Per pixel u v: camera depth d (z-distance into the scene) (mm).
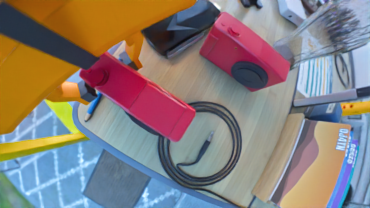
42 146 341
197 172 161
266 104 188
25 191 603
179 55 179
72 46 55
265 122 184
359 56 262
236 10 208
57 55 52
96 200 700
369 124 179
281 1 221
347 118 205
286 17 226
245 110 181
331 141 115
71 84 101
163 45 163
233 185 164
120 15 63
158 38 163
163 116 99
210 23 178
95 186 715
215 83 180
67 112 626
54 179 675
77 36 56
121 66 100
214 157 166
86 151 746
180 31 169
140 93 99
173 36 166
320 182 101
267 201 143
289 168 146
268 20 218
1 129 53
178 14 173
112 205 711
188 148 164
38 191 632
